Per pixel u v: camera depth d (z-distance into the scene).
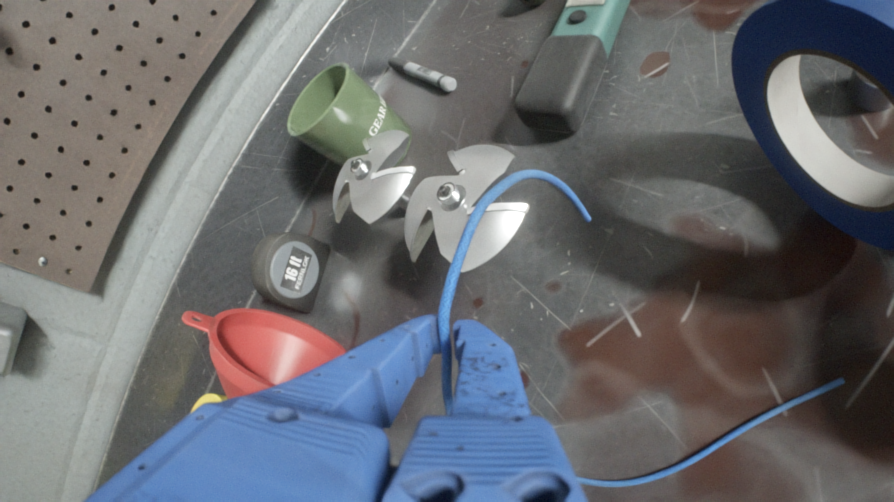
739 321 0.167
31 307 0.274
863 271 0.135
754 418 0.146
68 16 0.229
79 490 0.339
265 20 0.353
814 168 0.147
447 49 0.409
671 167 0.219
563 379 0.212
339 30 0.405
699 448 0.156
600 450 0.184
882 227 0.114
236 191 0.391
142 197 0.329
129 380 0.364
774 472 0.131
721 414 0.156
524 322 0.240
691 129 0.218
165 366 0.386
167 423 0.403
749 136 0.194
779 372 0.147
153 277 0.359
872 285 0.131
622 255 0.219
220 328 0.268
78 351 0.316
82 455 0.337
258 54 0.362
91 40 0.236
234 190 0.389
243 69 0.357
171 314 0.377
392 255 0.330
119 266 0.330
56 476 0.316
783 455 0.132
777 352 0.150
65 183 0.257
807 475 0.122
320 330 0.348
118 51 0.254
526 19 0.353
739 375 0.158
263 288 0.331
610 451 0.181
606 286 0.218
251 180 0.399
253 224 0.416
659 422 0.173
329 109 0.300
